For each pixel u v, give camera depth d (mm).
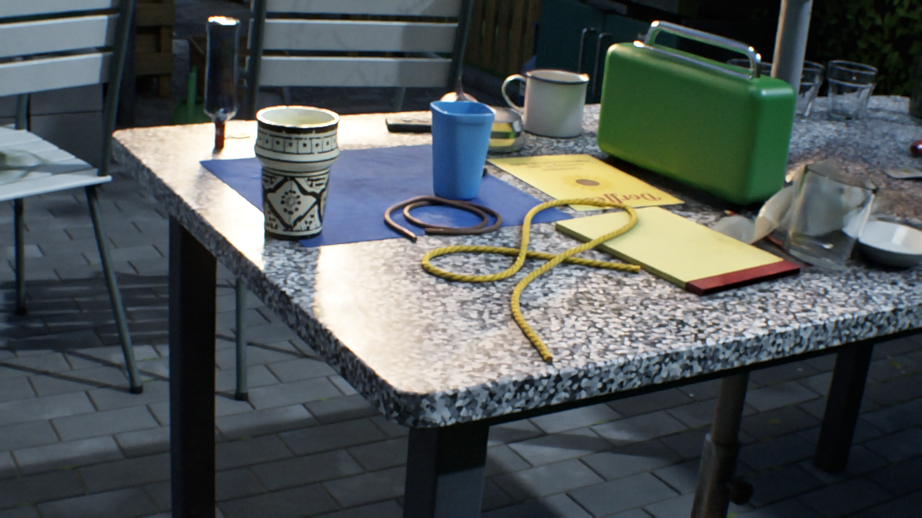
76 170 2388
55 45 2144
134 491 2109
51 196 3608
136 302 2906
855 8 3794
